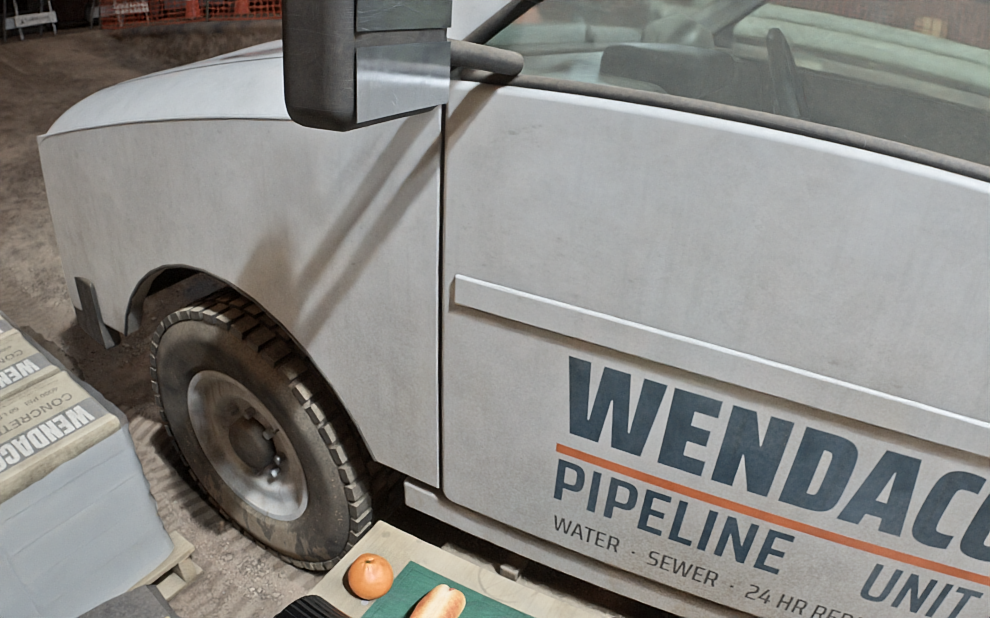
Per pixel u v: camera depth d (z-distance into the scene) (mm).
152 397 2314
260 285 1204
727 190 727
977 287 624
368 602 724
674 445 904
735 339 797
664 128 732
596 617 728
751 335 785
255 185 1100
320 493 1403
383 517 1532
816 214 687
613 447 956
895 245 656
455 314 994
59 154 1434
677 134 727
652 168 759
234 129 1071
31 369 1407
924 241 637
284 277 1159
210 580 1585
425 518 1906
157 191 1260
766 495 865
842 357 737
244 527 1687
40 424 1222
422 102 641
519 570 1235
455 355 1028
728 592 970
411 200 951
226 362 1374
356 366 1161
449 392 1068
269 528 1623
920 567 788
